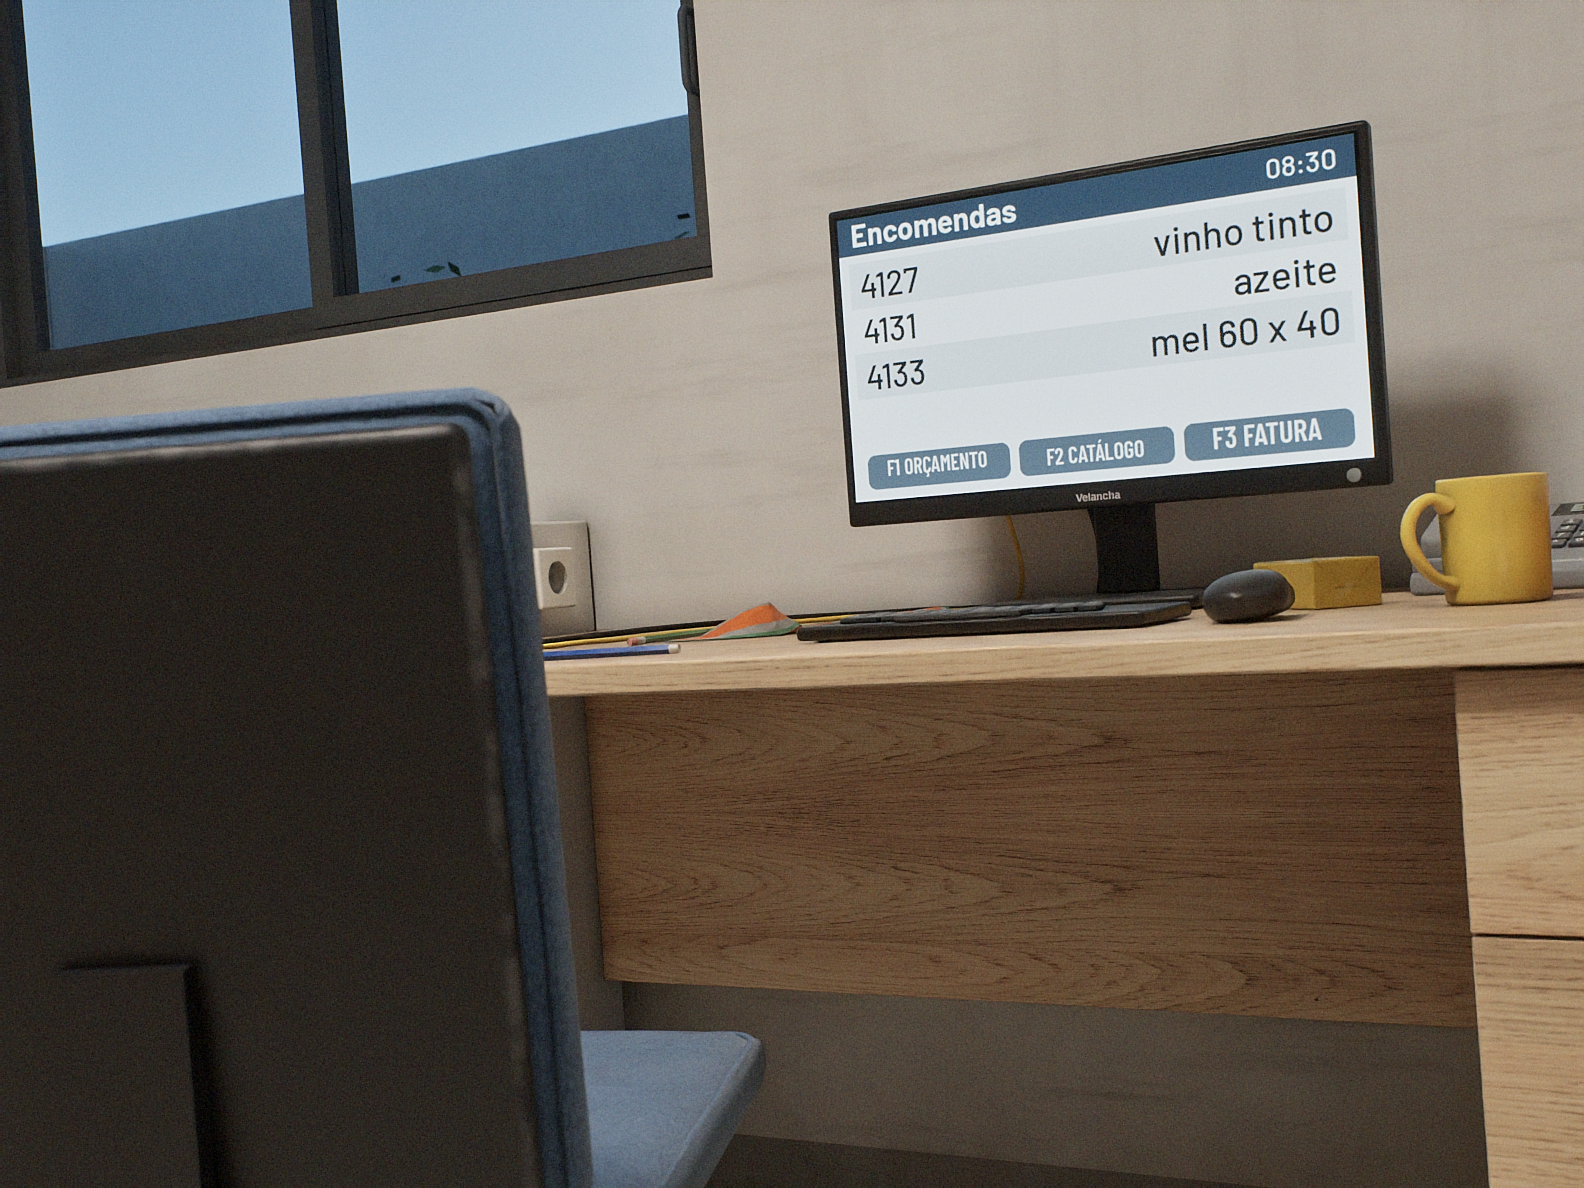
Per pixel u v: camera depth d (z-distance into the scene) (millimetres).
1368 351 1661
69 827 928
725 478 2263
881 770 1998
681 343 2284
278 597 899
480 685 891
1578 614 1188
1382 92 1878
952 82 2098
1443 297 1859
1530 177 1816
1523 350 1826
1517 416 1832
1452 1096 1892
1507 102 1823
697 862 2115
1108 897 1883
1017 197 1811
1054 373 1801
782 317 2215
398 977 913
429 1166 921
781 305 2215
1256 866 1810
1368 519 1904
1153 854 1859
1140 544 1838
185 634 908
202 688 910
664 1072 1255
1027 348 1813
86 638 916
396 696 896
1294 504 1938
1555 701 1142
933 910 1977
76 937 934
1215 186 1718
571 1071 939
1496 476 1375
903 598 2157
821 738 2031
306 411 918
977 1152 2145
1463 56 1840
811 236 2192
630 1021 2367
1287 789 1792
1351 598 1514
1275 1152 1980
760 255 2225
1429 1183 1907
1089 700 1883
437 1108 917
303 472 890
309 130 2667
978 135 2086
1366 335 1661
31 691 923
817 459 2202
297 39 2670
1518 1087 1163
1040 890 1918
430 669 892
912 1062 2180
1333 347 1675
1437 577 1397
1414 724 1733
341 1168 928
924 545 2141
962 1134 2153
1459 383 1856
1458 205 1849
